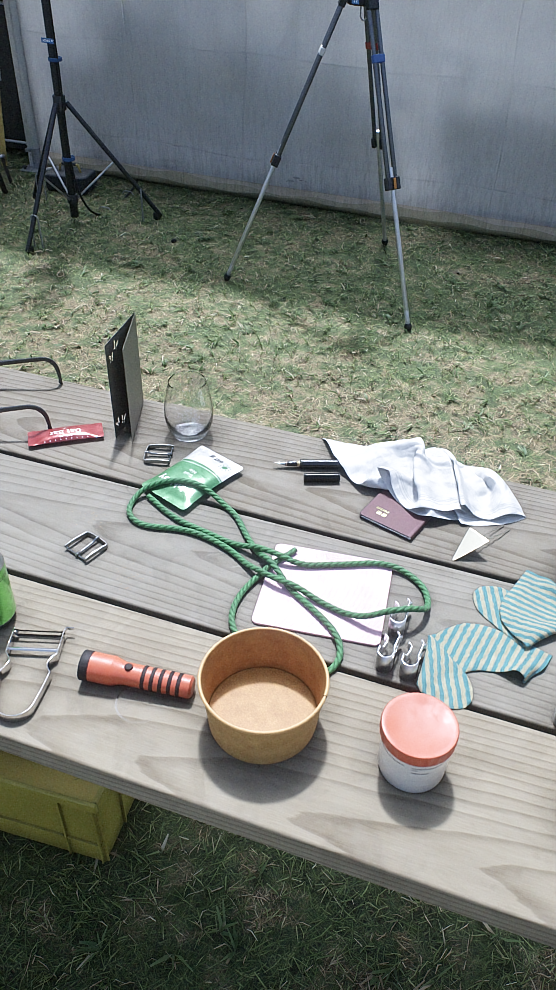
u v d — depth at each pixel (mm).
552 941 808
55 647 1045
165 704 982
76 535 1207
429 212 4051
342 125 3937
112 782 921
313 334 3219
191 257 3748
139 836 1623
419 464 1284
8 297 3394
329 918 1511
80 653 1038
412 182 3989
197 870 1560
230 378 2951
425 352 3133
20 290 3446
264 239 3929
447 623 1093
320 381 2952
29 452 1359
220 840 1621
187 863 1583
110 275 3550
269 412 2790
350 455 1355
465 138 3788
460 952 1472
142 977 1426
